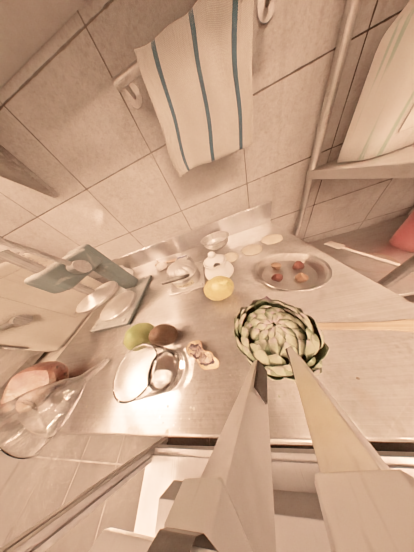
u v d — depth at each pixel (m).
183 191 0.453
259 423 0.059
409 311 0.182
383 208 0.563
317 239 0.675
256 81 0.290
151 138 0.347
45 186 0.409
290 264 0.322
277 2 0.229
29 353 0.453
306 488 0.387
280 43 0.258
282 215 0.553
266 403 0.071
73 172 0.390
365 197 0.518
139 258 0.657
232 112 0.279
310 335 0.107
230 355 0.219
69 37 0.239
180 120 0.285
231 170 0.416
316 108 0.328
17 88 0.275
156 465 0.521
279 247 0.395
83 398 0.252
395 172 0.239
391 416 0.128
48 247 0.591
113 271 0.428
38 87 0.276
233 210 0.520
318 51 0.268
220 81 0.245
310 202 0.518
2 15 0.195
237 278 0.356
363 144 0.296
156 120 0.324
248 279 0.339
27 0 0.192
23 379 0.258
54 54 0.250
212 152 0.321
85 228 0.533
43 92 0.281
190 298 0.362
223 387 0.190
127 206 0.478
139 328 0.270
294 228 0.610
